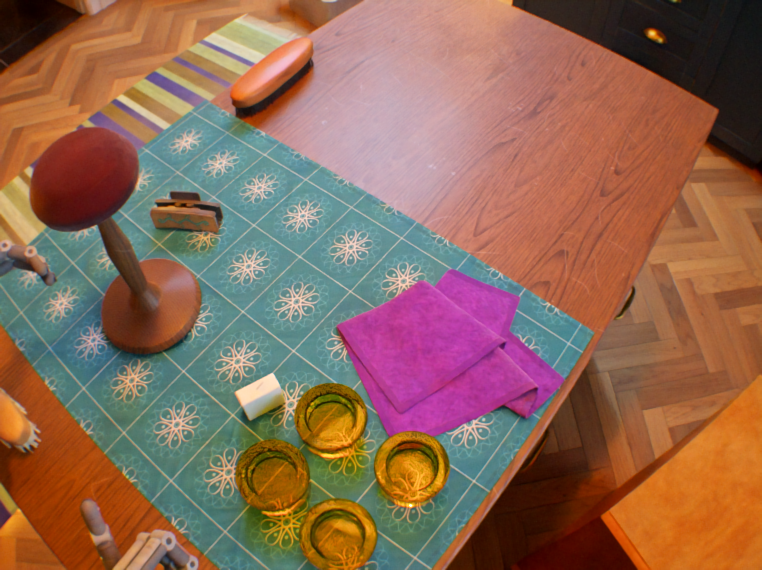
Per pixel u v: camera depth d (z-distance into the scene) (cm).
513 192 81.3
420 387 64.7
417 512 57.4
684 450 79.5
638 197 81.7
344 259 74.5
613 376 163.8
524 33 104.3
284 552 54.7
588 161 85.3
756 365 165.0
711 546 70.9
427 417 63.0
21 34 269.9
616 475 147.2
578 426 155.4
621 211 80.1
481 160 84.6
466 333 67.1
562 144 87.2
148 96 229.7
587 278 73.6
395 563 54.4
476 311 70.1
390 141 86.4
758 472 76.7
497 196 80.8
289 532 55.9
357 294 71.7
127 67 243.3
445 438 61.9
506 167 84.0
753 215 200.5
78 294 70.9
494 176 82.9
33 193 47.0
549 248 76.1
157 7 273.7
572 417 156.9
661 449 150.9
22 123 224.5
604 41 218.8
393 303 69.3
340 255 74.8
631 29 207.1
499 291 72.0
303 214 78.4
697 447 79.7
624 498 75.9
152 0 278.5
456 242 76.3
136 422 61.8
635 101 94.4
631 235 77.7
